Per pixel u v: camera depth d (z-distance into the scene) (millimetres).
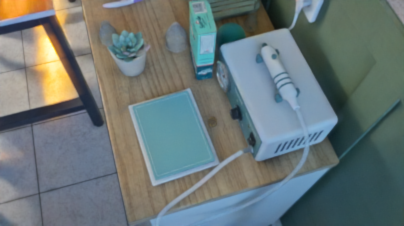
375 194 791
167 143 823
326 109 750
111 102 884
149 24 991
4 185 1604
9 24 1063
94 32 976
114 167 1648
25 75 1854
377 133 731
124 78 914
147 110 859
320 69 886
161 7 1018
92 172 1636
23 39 1953
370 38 665
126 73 900
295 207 1292
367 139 770
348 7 704
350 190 891
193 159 807
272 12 1072
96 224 1537
